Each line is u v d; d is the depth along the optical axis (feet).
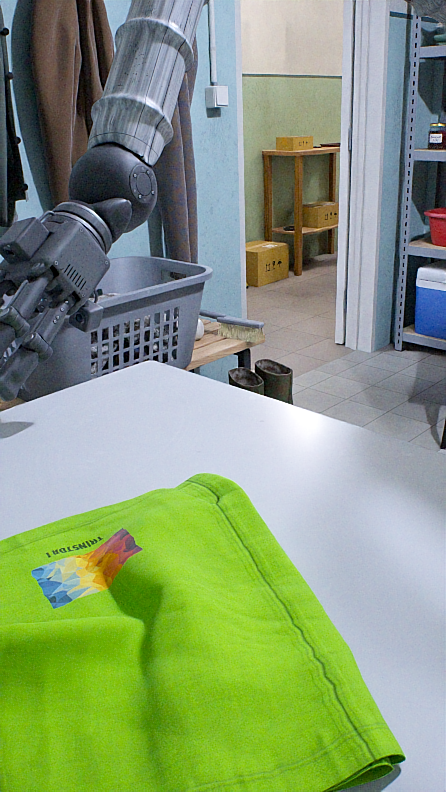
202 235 7.872
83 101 6.068
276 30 15.407
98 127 2.193
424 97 10.538
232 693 1.123
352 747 1.034
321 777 1.007
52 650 1.204
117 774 1.032
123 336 5.783
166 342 6.324
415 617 1.351
